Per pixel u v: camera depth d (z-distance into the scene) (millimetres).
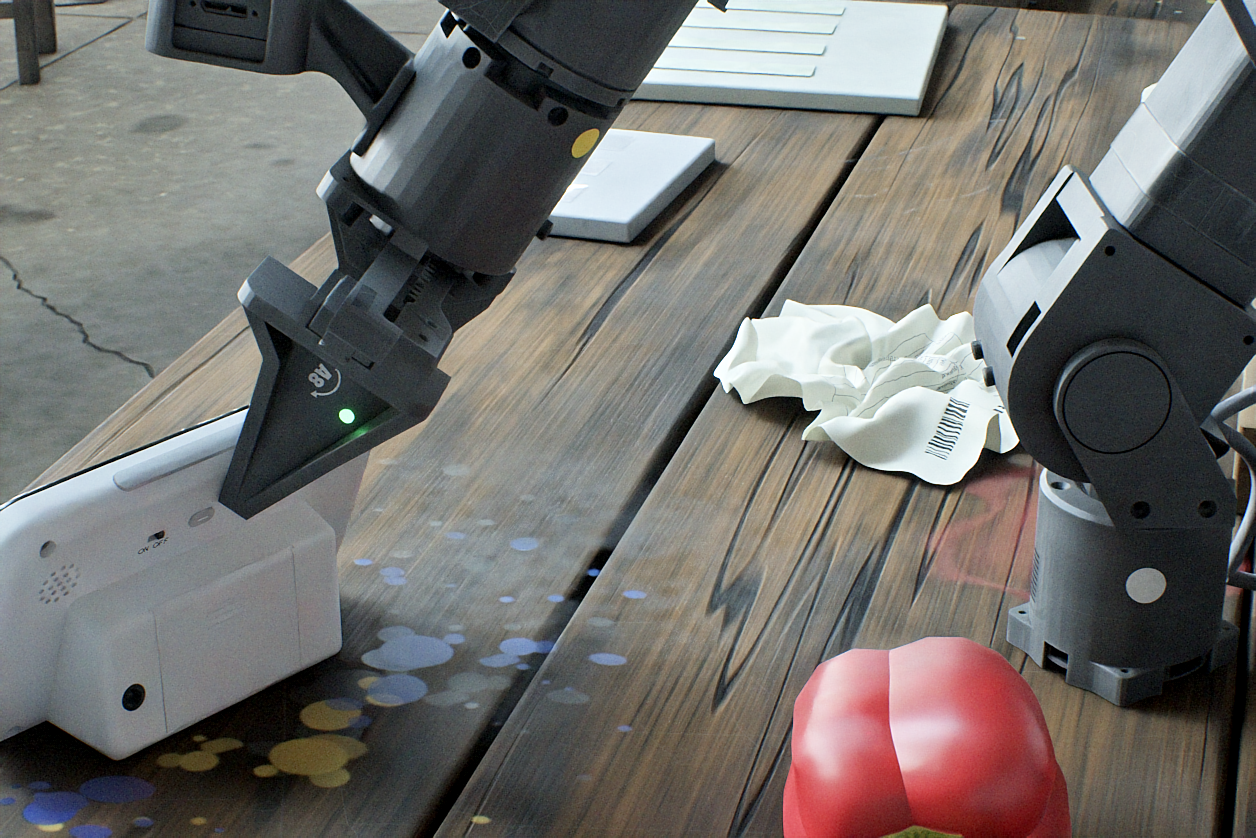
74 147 4169
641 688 716
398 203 645
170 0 635
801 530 815
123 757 670
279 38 636
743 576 783
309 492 718
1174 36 1457
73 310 3413
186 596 673
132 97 4469
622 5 619
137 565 671
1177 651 704
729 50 1365
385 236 660
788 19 1435
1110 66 1387
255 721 697
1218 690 711
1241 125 637
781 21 1430
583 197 1113
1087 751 680
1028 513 826
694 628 750
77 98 4469
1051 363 660
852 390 893
